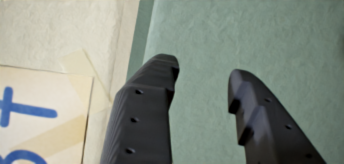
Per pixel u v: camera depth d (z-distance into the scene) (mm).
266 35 270
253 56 274
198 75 276
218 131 290
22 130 279
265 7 264
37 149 285
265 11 265
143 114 134
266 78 280
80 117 280
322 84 284
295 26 269
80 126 282
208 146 293
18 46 262
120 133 127
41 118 277
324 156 303
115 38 265
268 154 137
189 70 274
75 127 282
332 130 296
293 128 143
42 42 263
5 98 270
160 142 128
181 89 278
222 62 274
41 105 274
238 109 160
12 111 274
